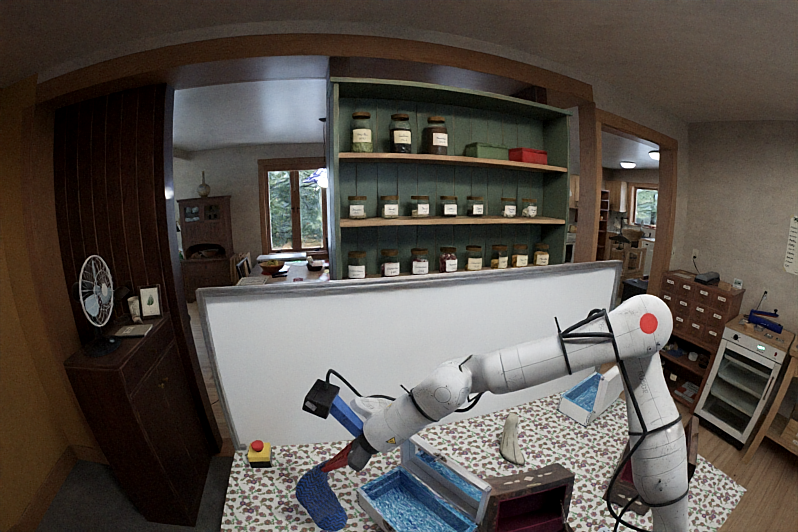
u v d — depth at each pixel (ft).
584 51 4.090
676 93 4.529
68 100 3.327
